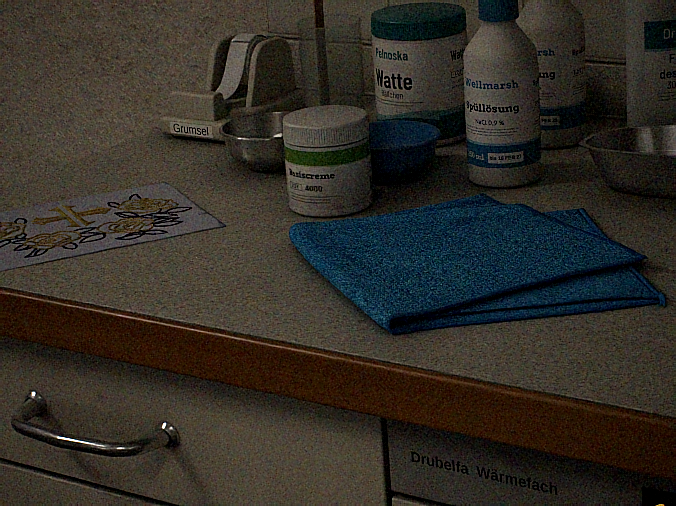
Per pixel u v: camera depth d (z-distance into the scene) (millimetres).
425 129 1489
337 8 1753
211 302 1216
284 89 1685
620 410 1003
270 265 1281
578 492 1061
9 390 1332
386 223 1320
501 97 1394
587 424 1015
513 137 1405
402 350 1109
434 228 1304
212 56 1672
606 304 1156
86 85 1992
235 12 1838
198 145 1613
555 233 1273
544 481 1073
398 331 1134
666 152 1418
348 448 1155
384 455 1143
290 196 1393
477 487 1104
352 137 1363
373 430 1138
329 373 1115
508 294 1178
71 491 1327
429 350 1106
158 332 1191
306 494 1190
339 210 1376
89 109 2001
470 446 1097
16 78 2052
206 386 1212
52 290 1262
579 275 1203
